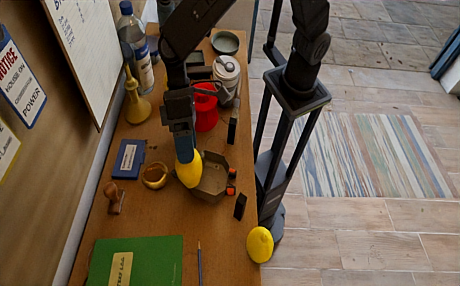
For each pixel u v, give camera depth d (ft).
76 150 1.734
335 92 7.351
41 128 1.374
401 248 5.048
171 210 2.071
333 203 5.441
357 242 5.030
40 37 1.341
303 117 6.690
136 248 1.847
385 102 7.320
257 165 3.956
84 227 1.955
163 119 1.705
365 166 6.027
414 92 7.682
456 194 5.840
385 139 6.548
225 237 1.995
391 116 7.018
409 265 4.882
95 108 1.792
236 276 1.852
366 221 5.288
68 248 1.744
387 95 7.493
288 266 4.668
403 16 10.167
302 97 2.623
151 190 2.148
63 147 1.582
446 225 5.408
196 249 1.927
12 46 1.047
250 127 2.617
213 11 1.441
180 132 1.637
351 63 8.170
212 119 2.531
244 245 1.976
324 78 7.643
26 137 1.267
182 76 1.636
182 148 1.663
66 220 1.644
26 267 1.300
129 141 2.334
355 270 4.740
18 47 1.195
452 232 5.334
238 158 2.400
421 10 10.586
